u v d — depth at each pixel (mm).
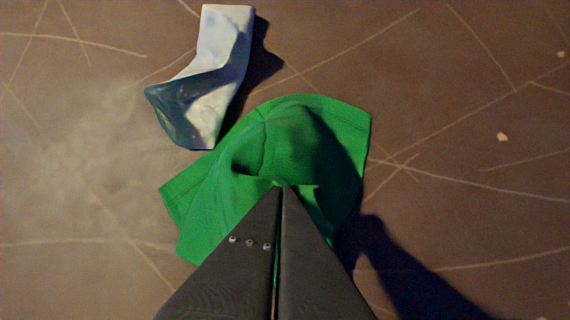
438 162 303
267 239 130
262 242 127
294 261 117
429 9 349
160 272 277
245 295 96
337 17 347
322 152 247
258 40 339
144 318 267
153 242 284
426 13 348
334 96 321
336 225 285
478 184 297
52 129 313
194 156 305
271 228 140
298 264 115
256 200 198
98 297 272
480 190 296
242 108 318
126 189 297
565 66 330
